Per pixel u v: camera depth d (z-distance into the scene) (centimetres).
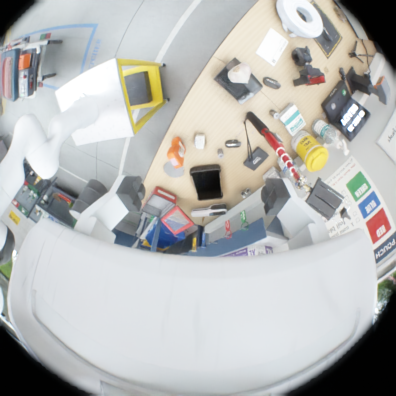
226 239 52.2
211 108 42.3
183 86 104.3
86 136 59.8
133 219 306.1
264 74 30.1
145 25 58.9
